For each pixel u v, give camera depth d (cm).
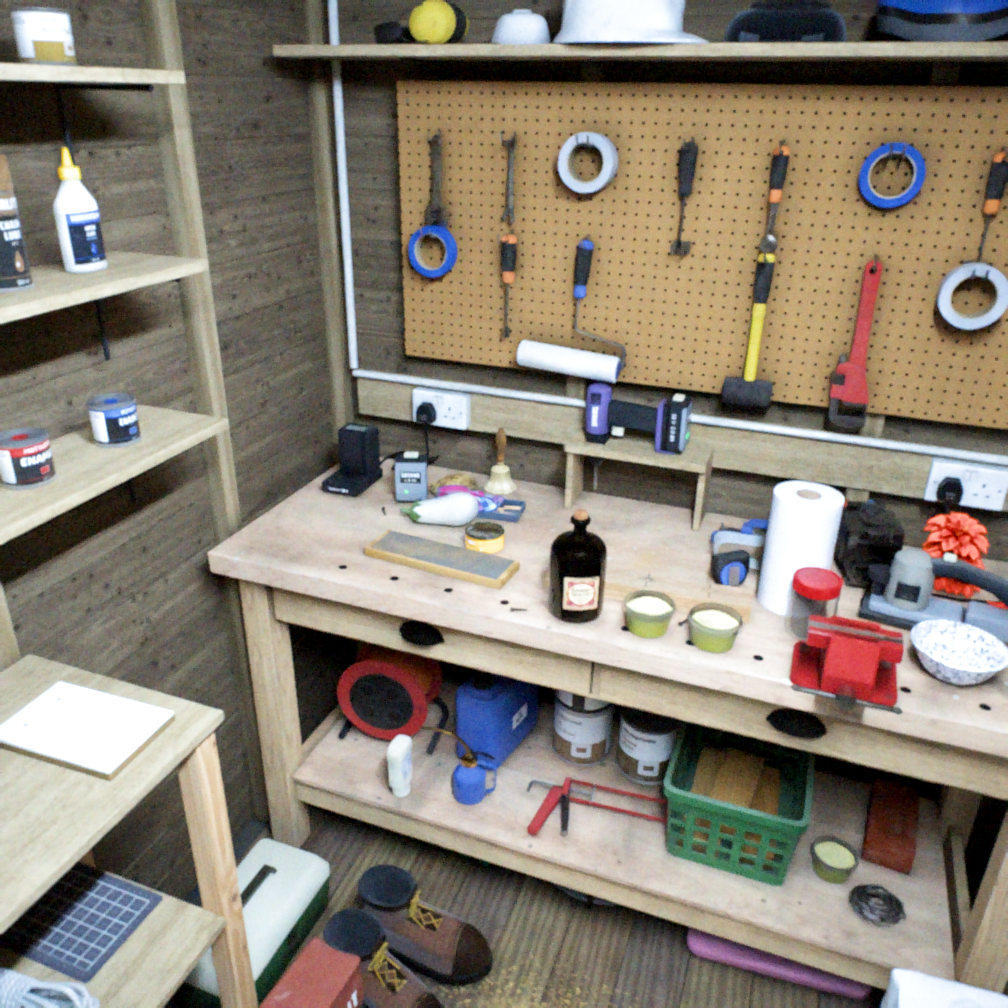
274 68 189.0
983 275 157.5
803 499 158.4
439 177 193.6
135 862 189.6
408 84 190.0
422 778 212.8
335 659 261.1
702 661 151.4
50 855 108.6
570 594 157.9
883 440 183.0
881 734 149.9
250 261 192.3
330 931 181.9
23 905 102.8
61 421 151.2
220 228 181.3
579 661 167.2
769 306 180.8
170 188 164.2
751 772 204.9
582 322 196.8
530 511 204.9
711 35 171.2
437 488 209.7
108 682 140.4
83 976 136.6
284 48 176.5
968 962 160.6
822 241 172.3
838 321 177.0
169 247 168.5
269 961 183.0
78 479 130.2
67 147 137.0
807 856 192.6
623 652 155.9
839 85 160.9
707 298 184.7
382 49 169.3
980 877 218.2
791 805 206.1
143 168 159.0
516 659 172.7
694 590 165.8
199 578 194.0
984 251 162.9
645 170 179.1
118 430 140.8
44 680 140.7
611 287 191.3
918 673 149.1
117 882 152.9
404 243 205.1
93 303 153.4
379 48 169.5
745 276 180.2
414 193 199.3
